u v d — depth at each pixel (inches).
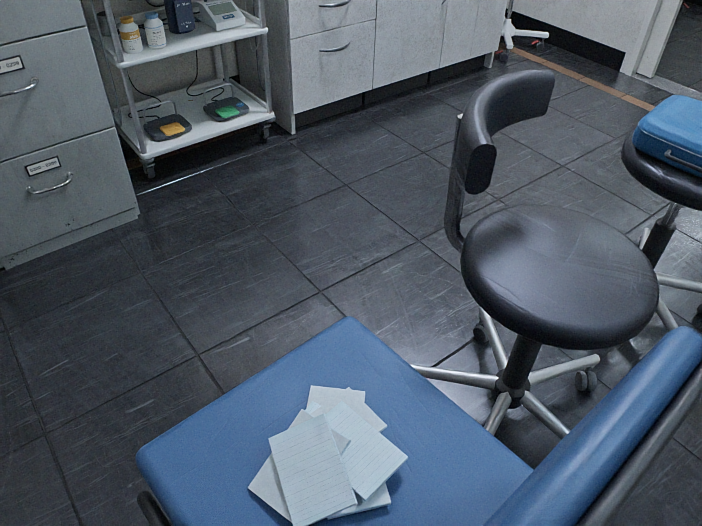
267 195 76.84
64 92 57.31
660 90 107.15
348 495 24.55
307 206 75.11
